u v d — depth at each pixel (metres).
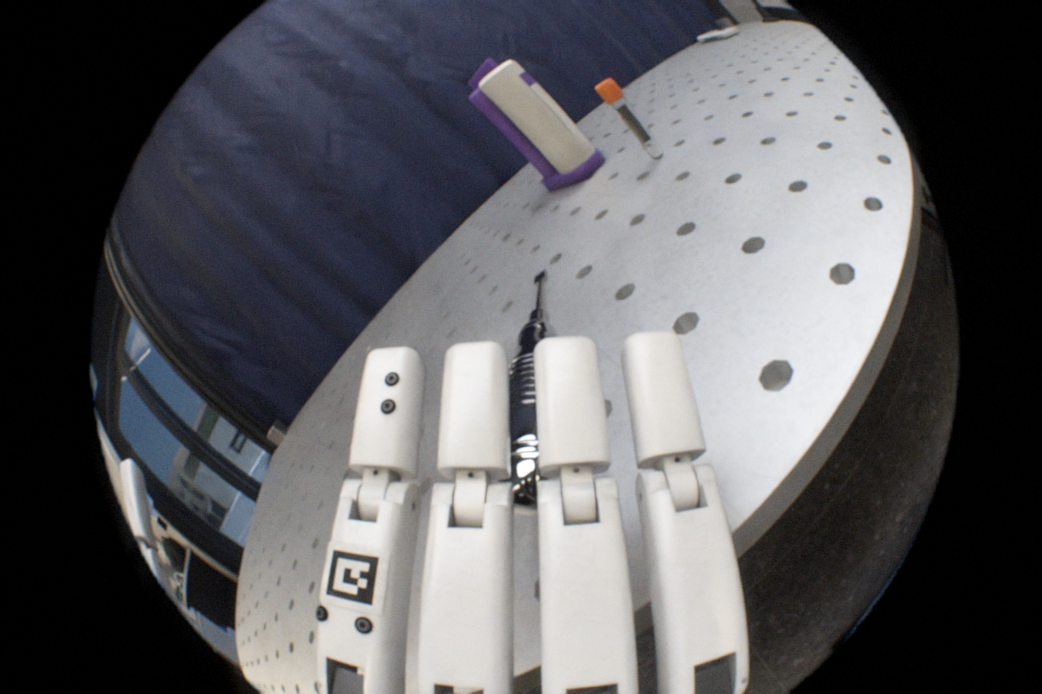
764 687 0.331
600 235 0.253
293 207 0.598
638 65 0.669
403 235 0.680
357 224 0.661
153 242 0.483
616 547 0.056
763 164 0.170
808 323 0.101
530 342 0.175
